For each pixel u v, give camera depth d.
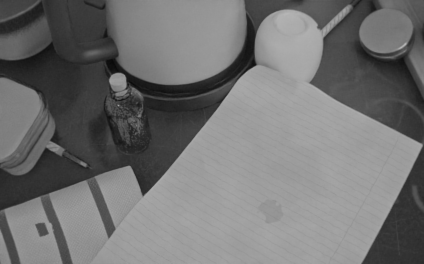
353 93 0.609
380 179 0.547
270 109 0.598
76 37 0.668
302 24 0.570
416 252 0.503
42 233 0.514
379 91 0.610
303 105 0.599
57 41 0.524
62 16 0.501
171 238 0.516
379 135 0.576
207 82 0.587
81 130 0.590
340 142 0.572
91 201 0.525
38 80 0.632
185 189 0.547
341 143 0.572
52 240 0.513
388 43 0.610
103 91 0.619
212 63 0.569
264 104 0.601
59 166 0.566
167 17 0.509
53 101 0.613
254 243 0.514
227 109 0.599
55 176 0.559
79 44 0.556
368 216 0.525
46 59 0.649
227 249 0.512
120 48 0.569
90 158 0.571
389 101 0.602
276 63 0.571
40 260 0.502
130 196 0.529
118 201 0.526
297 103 0.601
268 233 0.519
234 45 0.579
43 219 0.516
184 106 0.591
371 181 0.546
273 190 0.544
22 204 0.530
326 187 0.544
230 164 0.562
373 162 0.558
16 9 0.673
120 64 0.594
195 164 0.563
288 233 0.519
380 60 0.626
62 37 0.521
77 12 0.693
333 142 0.573
